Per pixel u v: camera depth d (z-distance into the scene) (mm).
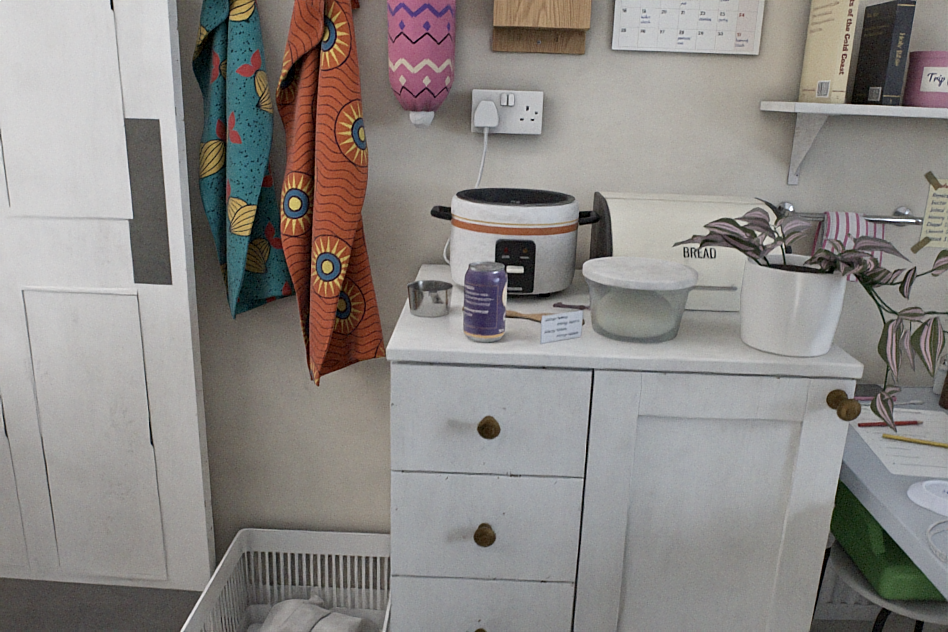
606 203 1441
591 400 1161
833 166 1621
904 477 1218
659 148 1618
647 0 1529
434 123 1614
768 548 1220
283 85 1536
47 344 1604
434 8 1424
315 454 1834
